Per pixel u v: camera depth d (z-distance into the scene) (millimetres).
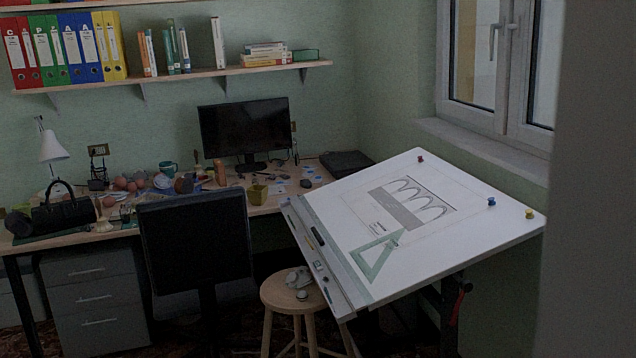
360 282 1508
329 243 1779
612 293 131
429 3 2276
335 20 3135
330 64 2904
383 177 2136
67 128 2935
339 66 3230
